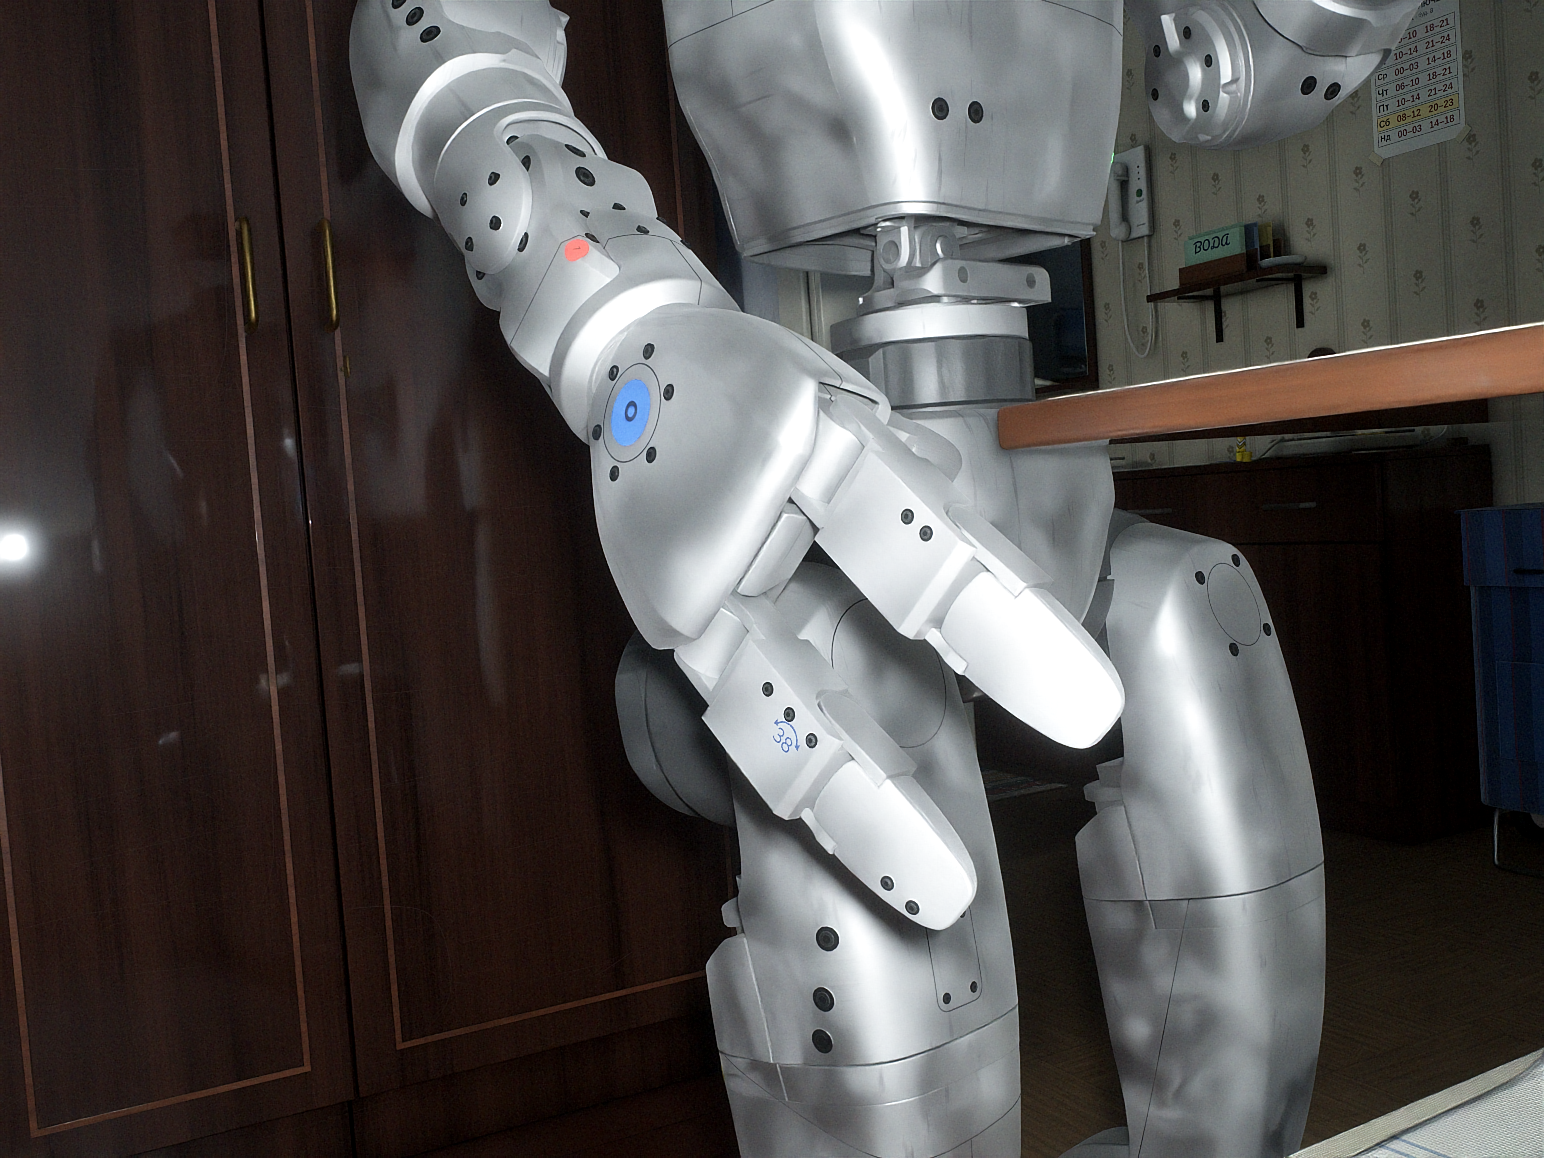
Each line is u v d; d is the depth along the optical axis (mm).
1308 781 659
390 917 1618
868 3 523
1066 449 593
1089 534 598
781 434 337
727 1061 518
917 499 314
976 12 544
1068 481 589
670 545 360
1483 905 2324
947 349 580
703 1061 1861
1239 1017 632
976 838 502
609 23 1732
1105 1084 1742
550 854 1708
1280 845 632
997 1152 494
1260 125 634
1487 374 318
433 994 1643
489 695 1671
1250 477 2915
